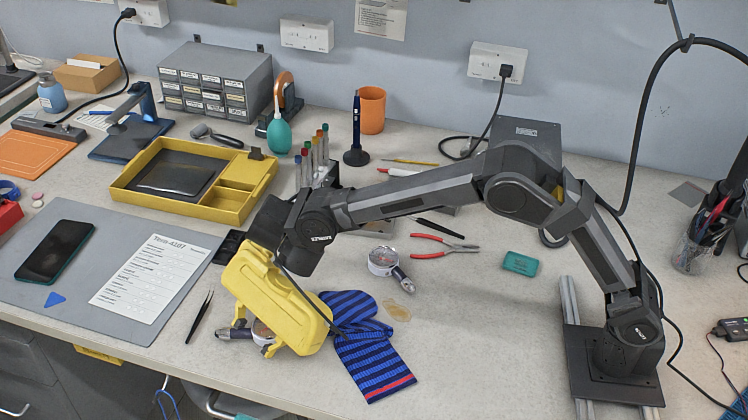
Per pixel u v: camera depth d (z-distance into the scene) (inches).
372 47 54.47
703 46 45.70
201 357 36.26
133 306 38.98
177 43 60.63
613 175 52.21
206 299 39.59
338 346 36.93
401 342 37.61
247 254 36.59
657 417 32.91
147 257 42.54
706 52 45.90
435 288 41.27
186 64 55.91
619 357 33.31
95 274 41.15
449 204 29.72
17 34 66.42
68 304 38.96
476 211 47.83
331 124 57.34
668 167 52.93
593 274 30.63
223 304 39.60
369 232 44.73
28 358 44.25
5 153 51.98
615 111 51.24
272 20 55.78
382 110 54.89
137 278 40.93
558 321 39.24
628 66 48.51
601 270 30.04
